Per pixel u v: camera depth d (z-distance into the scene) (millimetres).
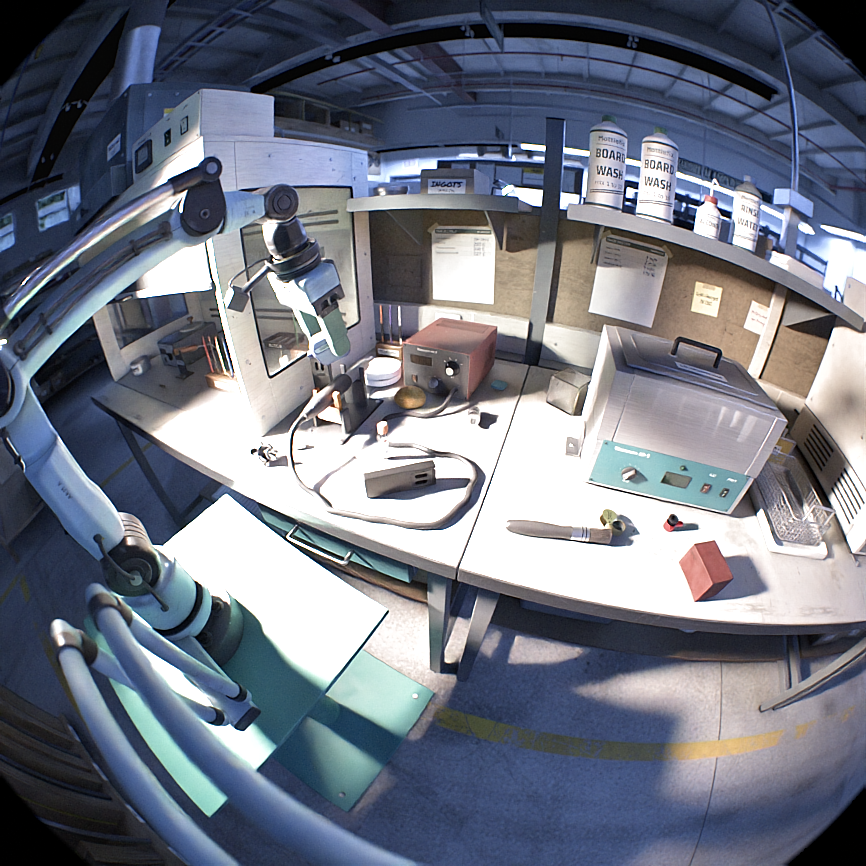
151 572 280
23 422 152
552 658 1065
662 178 476
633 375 434
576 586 420
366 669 1027
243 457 629
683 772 564
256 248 995
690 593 385
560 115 3809
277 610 452
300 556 538
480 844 499
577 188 2963
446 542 488
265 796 57
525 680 1003
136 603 269
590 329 937
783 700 535
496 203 590
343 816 570
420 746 812
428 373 798
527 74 3000
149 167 372
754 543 434
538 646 1111
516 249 885
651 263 755
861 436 358
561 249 838
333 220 857
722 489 462
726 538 455
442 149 4835
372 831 535
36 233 1753
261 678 358
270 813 50
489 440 686
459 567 475
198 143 327
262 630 420
